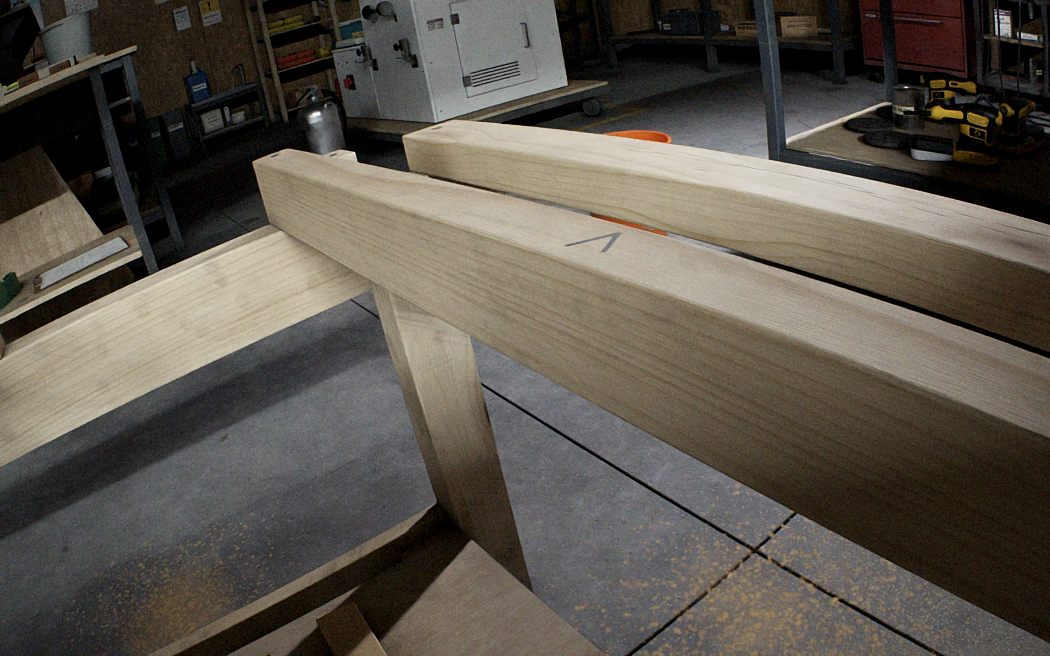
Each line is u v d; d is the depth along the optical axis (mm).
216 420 1409
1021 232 271
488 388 1359
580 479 1073
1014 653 599
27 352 477
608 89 3382
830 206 331
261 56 5726
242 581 965
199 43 5334
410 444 1230
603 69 5004
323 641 632
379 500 1103
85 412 523
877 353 169
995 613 148
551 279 270
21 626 878
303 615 699
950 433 148
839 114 2886
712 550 889
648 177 424
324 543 1026
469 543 736
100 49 4795
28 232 1833
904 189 339
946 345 165
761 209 362
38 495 1233
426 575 701
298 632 646
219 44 5450
